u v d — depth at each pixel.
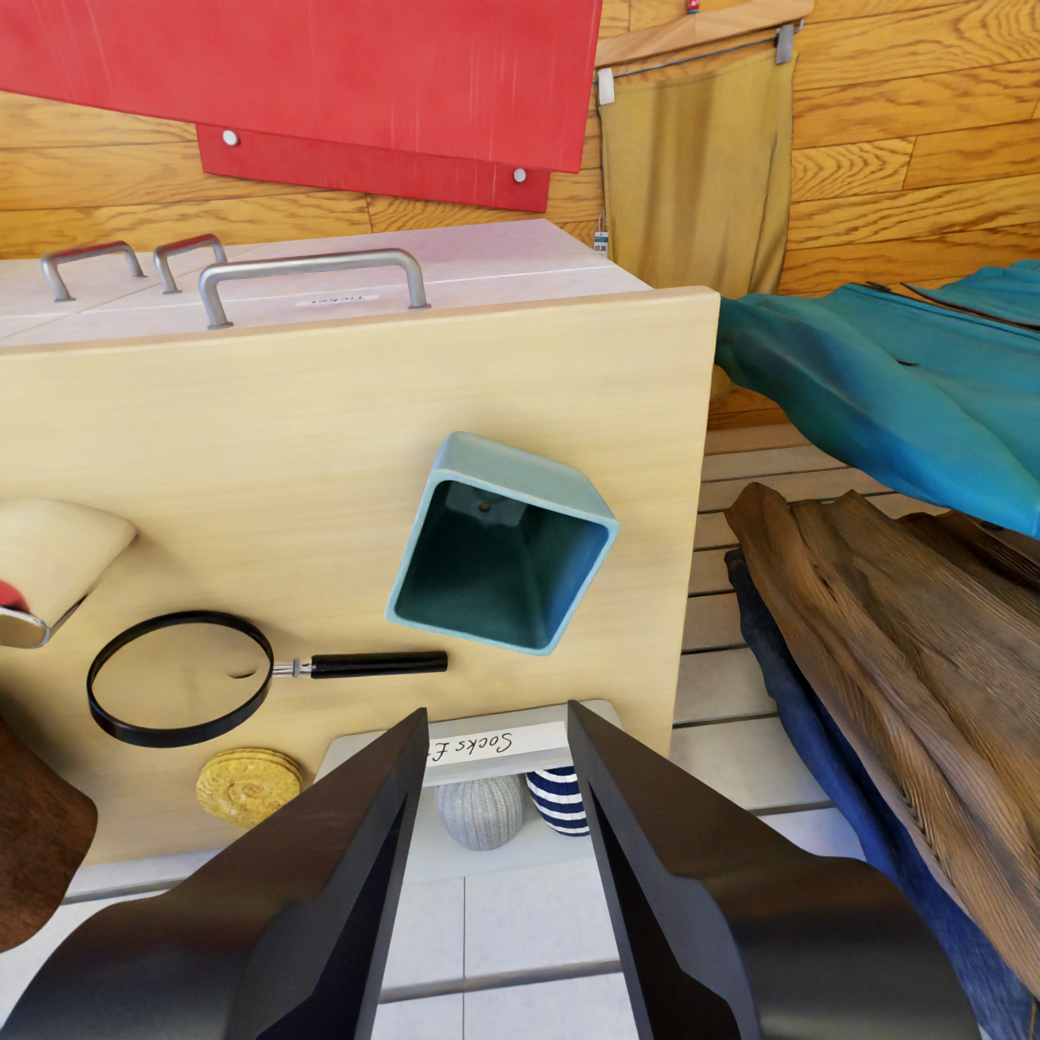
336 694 0.418
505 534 0.342
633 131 0.892
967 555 0.630
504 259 0.528
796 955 0.053
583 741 0.111
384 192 0.909
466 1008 0.407
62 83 0.354
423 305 0.361
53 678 0.388
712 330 0.297
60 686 0.393
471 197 0.922
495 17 0.351
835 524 0.644
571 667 0.422
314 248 0.744
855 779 0.450
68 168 0.876
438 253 0.602
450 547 0.323
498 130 0.381
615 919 0.095
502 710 0.441
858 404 0.389
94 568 0.296
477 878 0.479
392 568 0.361
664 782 0.090
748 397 1.159
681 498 0.350
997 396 0.399
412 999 0.423
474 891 0.470
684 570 0.381
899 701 0.426
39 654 0.376
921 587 0.543
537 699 0.438
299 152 0.873
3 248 0.925
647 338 0.296
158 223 0.920
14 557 0.277
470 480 0.232
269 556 0.350
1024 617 0.497
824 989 0.051
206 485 0.321
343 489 0.329
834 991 0.051
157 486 0.319
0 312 0.459
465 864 0.457
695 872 0.068
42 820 0.368
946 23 0.870
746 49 0.862
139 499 0.322
